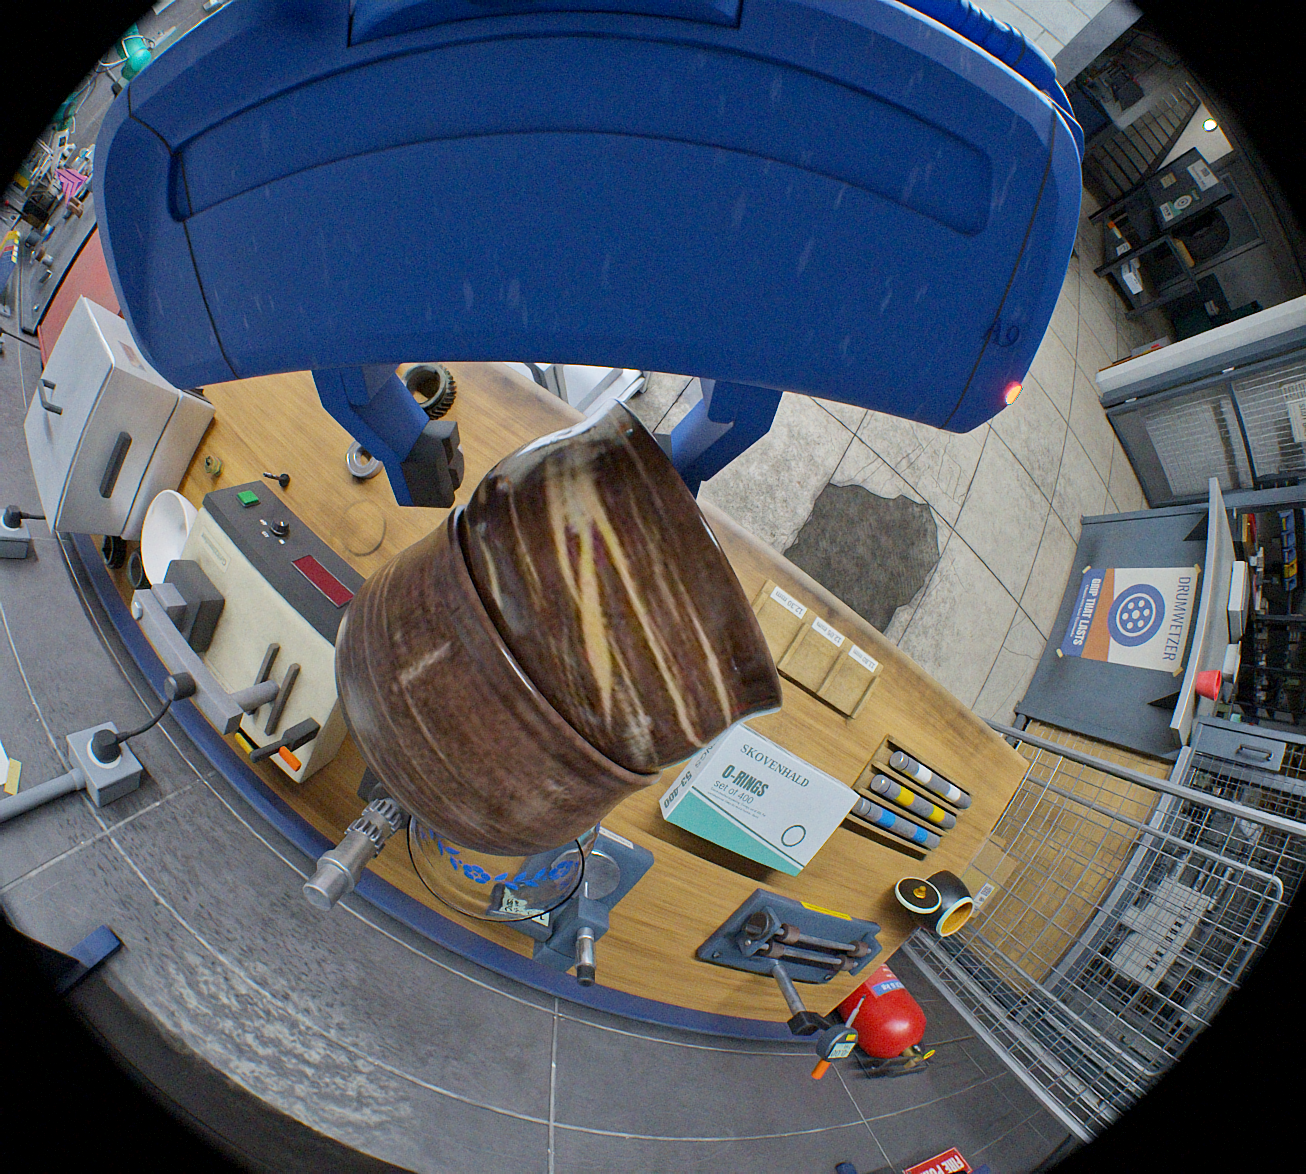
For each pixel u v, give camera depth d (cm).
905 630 150.2
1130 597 119.1
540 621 7.7
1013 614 157.8
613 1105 25.2
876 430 150.9
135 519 34.1
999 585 156.8
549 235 5.1
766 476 145.3
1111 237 175.9
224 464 43.5
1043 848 102.4
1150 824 59.9
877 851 52.3
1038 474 162.6
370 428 8.4
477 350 6.5
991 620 155.9
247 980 17.0
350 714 7.9
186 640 29.6
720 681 8.4
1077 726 118.5
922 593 151.4
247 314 5.1
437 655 7.9
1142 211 125.0
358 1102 11.9
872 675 51.6
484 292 5.7
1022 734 81.8
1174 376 111.4
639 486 8.2
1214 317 154.1
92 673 26.8
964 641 153.7
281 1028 14.7
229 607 34.5
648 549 7.9
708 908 49.3
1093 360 177.1
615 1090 28.0
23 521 19.9
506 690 7.7
